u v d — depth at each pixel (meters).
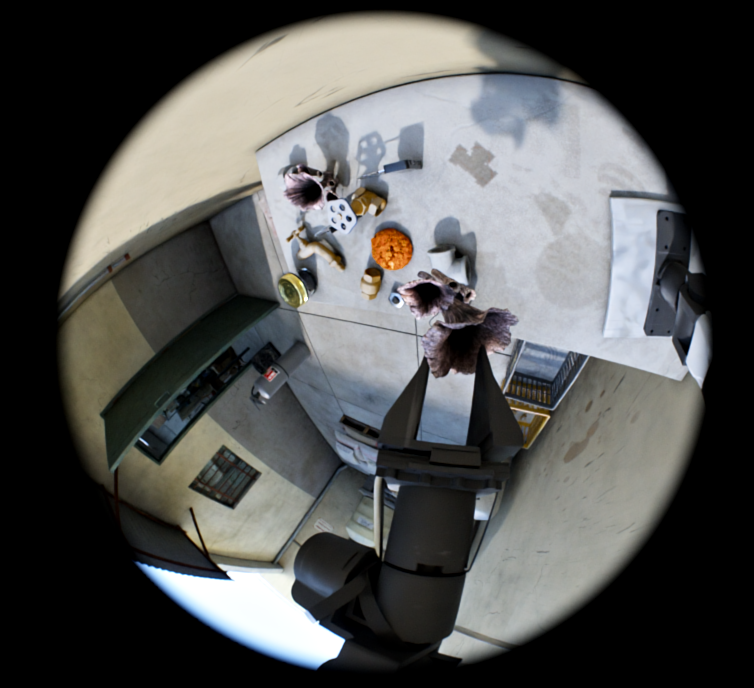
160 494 1.430
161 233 0.821
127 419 0.948
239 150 0.314
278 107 0.195
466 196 0.275
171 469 1.619
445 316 0.182
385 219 0.360
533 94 0.130
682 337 0.103
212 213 1.284
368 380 1.953
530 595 0.363
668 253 0.128
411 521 0.110
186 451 1.821
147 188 0.218
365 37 0.080
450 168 0.258
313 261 0.507
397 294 0.434
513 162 0.210
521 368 1.108
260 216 1.330
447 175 0.267
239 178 0.583
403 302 0.455
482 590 0.743
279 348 2.526
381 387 1.923
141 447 1.336
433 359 0.152
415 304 0.164
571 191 0.191
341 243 0.437
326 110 0.259
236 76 0.087
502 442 0.113
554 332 0.328
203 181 0.404
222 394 2.254
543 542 0.529
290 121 0.265
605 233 0.194
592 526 0.323
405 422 0.128
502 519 1.175
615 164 0.129
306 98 0.194
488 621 0.441
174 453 1.677
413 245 0.369
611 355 0.281
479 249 0.318
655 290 0.167
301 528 3.859
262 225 1.379
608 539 0.231
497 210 0.266
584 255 0.231
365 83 0.183
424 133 0.236
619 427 0.400
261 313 1.769
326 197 0.337
